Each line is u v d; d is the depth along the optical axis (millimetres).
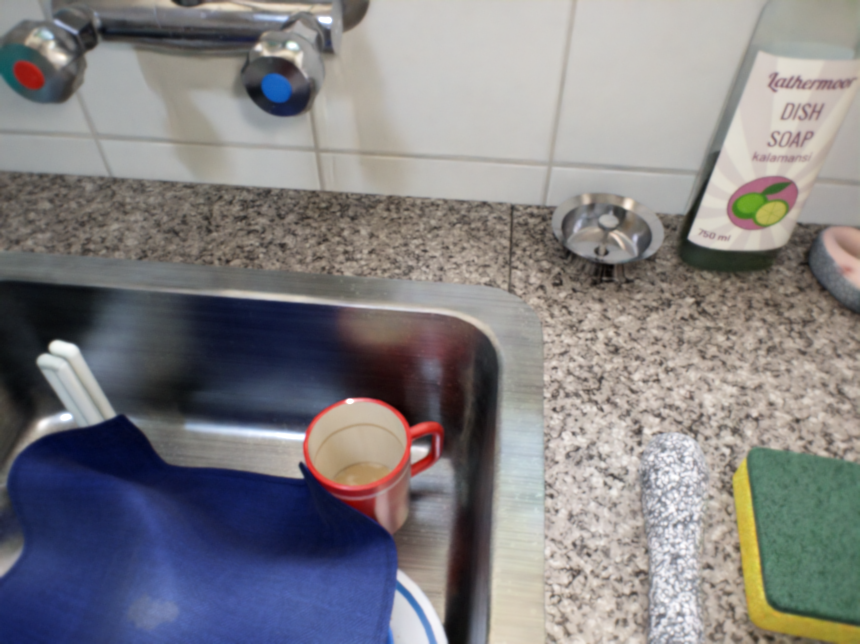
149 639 431
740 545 383
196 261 550
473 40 503
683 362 479
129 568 477
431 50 512
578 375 471
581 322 505
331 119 564
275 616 456
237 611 456
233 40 442
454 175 591
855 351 485
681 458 381
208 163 610
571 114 538
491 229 578
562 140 555
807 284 532
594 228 573
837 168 547
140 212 594
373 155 585
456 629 505
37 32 393
